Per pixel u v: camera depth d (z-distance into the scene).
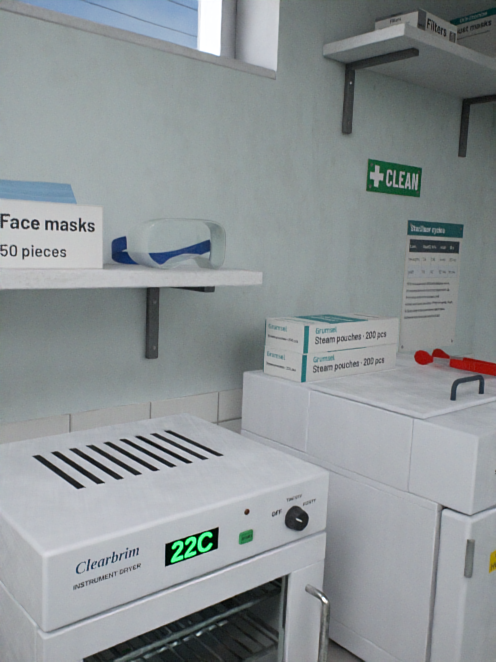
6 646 0.680
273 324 1.152
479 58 1.319
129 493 0.732
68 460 0.824
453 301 1.726
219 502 0.721
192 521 0.696
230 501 0.729
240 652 0.968
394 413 0.933
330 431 1.029
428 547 0.901
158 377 1.154
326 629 0.811
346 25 1.344
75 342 1.043
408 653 0.938
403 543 0.933
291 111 1.276
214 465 0.832
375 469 0.964
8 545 0.658
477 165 1.721
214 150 1.170
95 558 0.624
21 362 0.990
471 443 0.841
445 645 0.889
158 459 0.843
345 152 1.390
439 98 1.578
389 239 1.523
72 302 1.031
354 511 1.001
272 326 1.154
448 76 1.426
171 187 1.122
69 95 0.985
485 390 1.066
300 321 1.140
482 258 1.783
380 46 1.230
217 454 0.873
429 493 0.894
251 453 0.884
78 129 1.001
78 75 0.990
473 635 0.895
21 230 0.811
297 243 1.333
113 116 1.035
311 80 1.300
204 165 1.160
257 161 1.237
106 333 1.077
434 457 0.885
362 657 1.005
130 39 1.037
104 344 1.077
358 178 1.427
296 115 1.286
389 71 1.404
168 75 1.090
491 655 0.938
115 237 1.065
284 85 1.256
